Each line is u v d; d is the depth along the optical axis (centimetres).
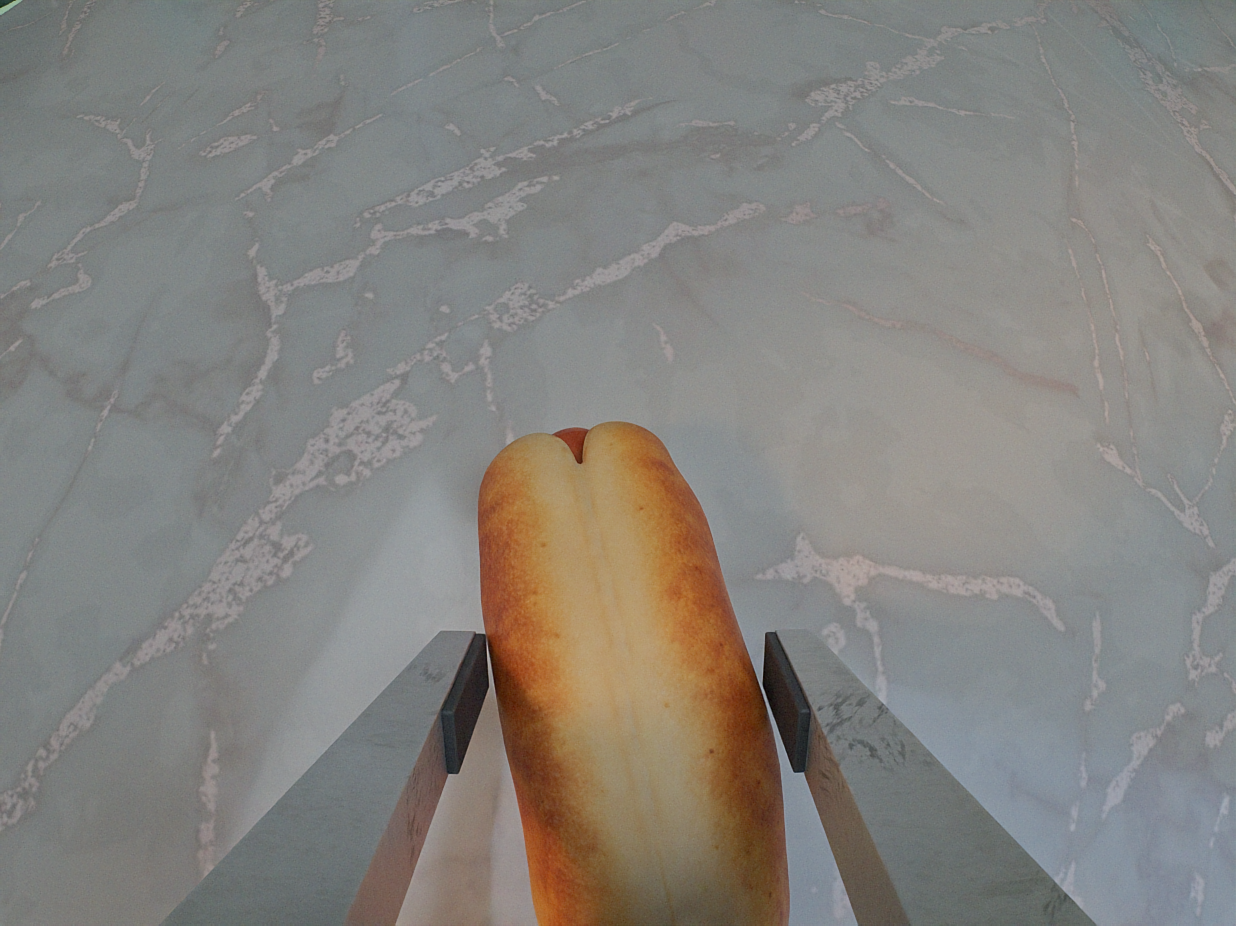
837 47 31.2
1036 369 22.3
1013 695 17.0
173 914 6.8
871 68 30.5
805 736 11.9
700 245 24.1
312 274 22.9
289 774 15.5
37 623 16.7
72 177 25.5
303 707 16.3
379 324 22.0
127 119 27.3
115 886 13.8
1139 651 17.6
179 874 14.1
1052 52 33.3
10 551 17.7
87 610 17.1
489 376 21.2
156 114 27.4
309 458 19.6
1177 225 26.8
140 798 14.9
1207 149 30.4
